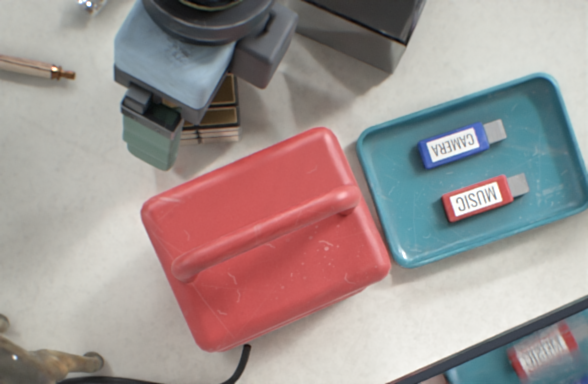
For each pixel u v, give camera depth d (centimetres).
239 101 75.3
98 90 75.4
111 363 75.6
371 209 76.6
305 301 55.2
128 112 63.1
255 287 55.0
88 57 75.3
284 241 55.1
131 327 75.7
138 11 58.6
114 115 75.5
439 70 76.7
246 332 55.2
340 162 55.3
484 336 77.1
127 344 75.7
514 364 28.9
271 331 76.3
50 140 75.3
